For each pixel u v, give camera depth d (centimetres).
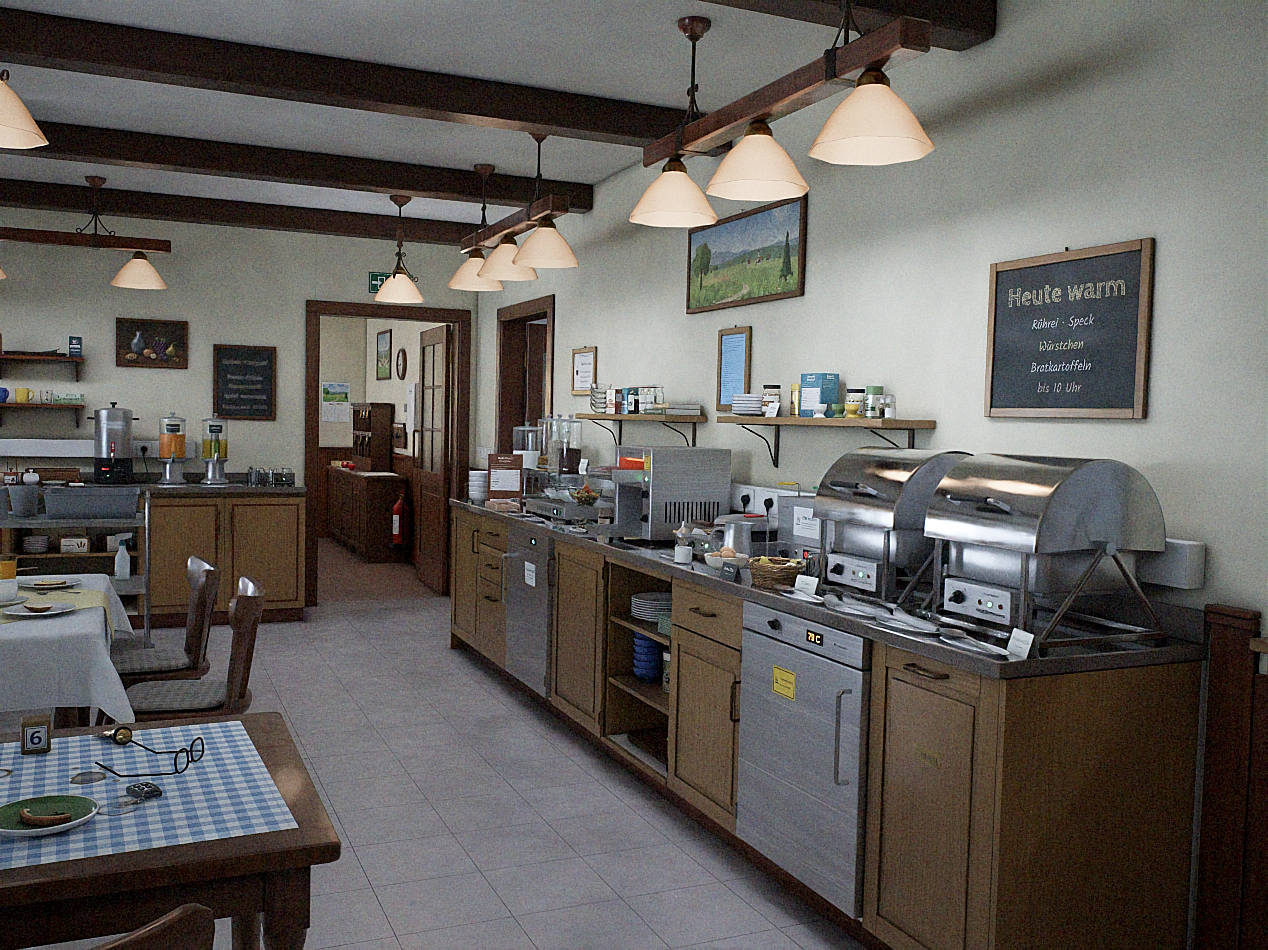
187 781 194.3
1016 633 249.3
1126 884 258.2
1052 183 310.1
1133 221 284.9
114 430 705.6
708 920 312.0
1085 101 299.3
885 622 279.4
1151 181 279.9
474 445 837.5
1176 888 265.1
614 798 409.9
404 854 353.2
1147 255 278.8
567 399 658.8
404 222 738.9
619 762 449.4
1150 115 280.1
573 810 396.3
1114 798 254.9
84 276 724.4
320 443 1219.9
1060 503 249.8
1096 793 252.5
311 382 784.4
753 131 322.1
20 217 707.6
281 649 649.7
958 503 272.5
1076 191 302.2
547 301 684.4
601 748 466.8
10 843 165.1
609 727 449.2
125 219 732.2
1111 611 288.3
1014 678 241.0
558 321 672.9
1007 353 324.6
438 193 587.1
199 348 755.3
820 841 300.2
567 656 483.6
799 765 309.7
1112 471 255.7
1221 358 261.8
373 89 413.9
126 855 161.8
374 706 529.3
